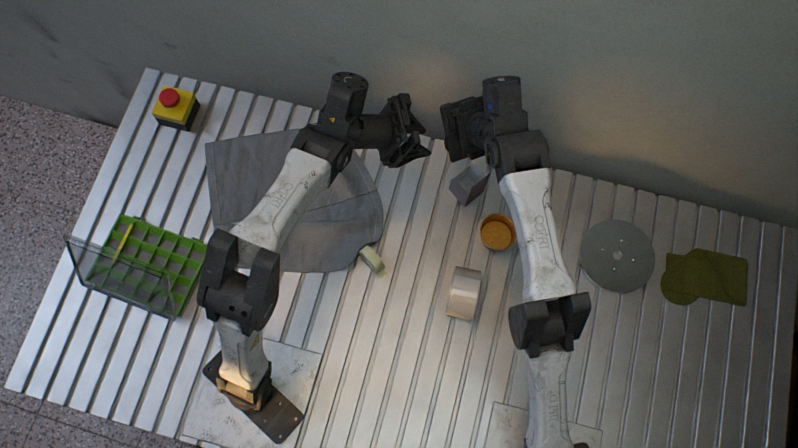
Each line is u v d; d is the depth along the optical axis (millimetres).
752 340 1227
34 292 1953
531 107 1256
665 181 1368
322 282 1257
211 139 1342
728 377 1203
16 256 1988
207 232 1278
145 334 1212
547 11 987
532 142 898
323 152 937
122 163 1332
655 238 1288
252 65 1437
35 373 1186
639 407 1183
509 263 1267
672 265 1267
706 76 1015
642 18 939
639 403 1185
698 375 1215
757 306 1247
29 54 1761
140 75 1671
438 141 1349
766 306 1247
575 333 910
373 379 1192
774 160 1173
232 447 1140
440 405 1179
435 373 1197
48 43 1654
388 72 1293
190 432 1146
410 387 1190
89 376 1186
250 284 810
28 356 1195
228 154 1329
